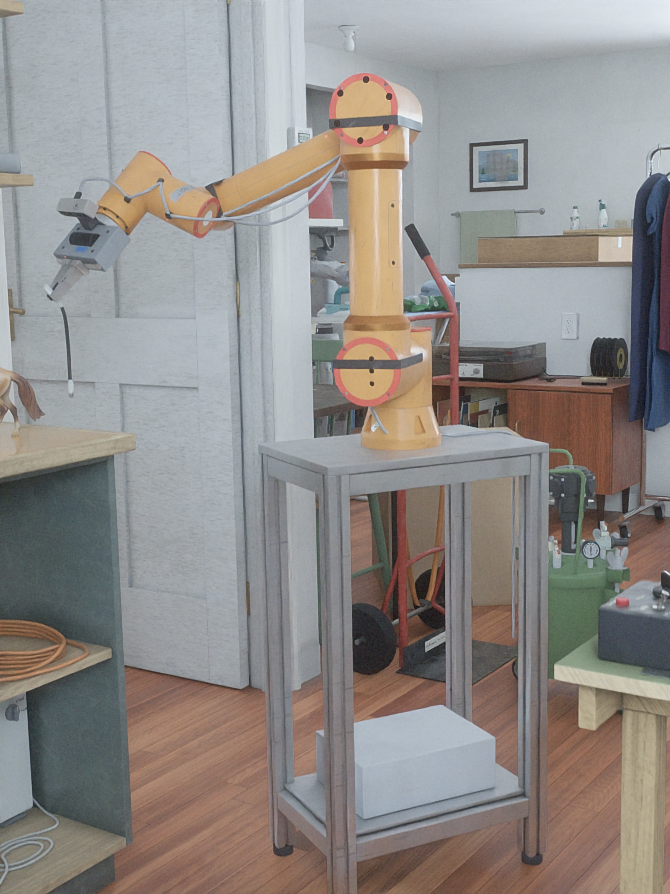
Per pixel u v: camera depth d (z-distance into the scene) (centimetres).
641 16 640.1
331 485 203.2
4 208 349.8
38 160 342.2
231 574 325.1
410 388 215.1
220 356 316.7
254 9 301.3
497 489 398.3
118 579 218.7
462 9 611.3
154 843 245.4
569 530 312.2
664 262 464.5
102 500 216.5
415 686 330.7
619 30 680.2
